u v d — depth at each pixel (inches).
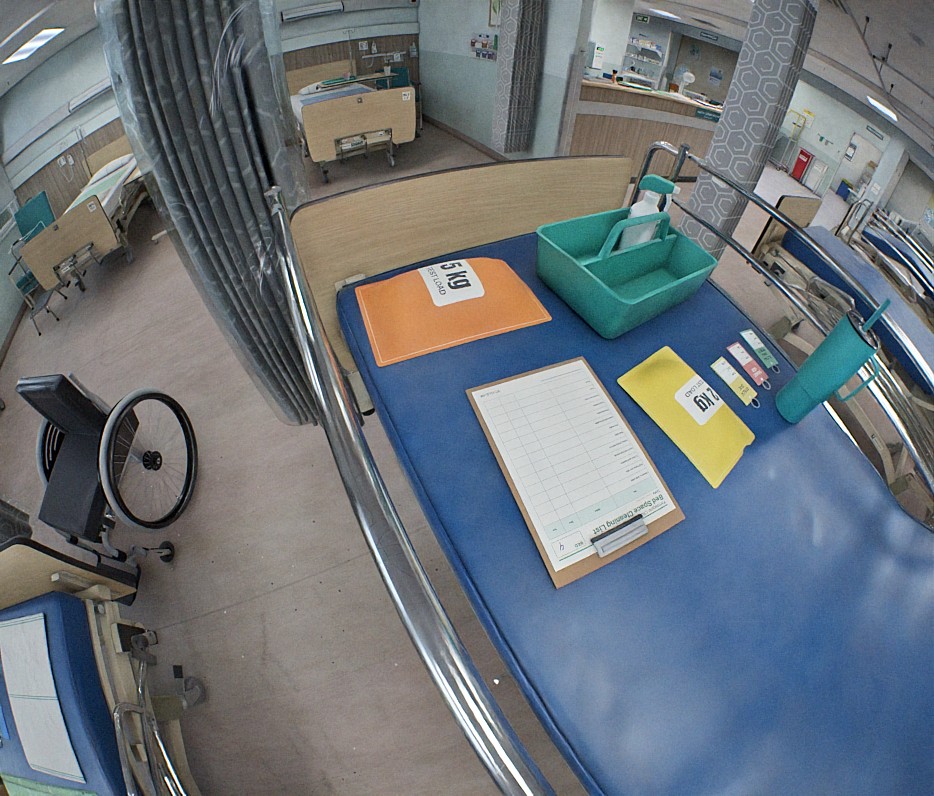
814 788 5.51
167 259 96.29
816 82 116.56
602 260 25.53
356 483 9.03
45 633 15.21
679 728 11.67
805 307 24.58
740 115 42.79
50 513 30.19
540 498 19.24
